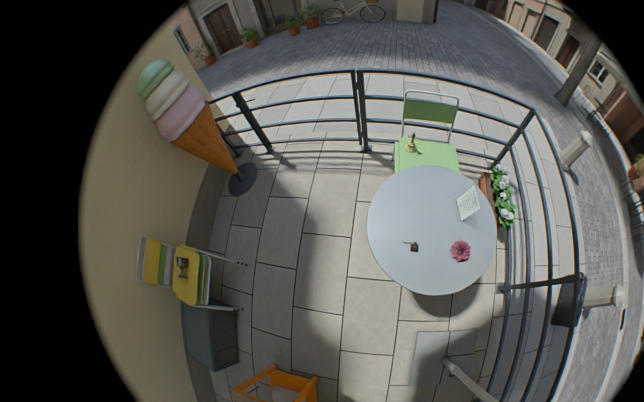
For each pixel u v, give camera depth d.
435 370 1.281
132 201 0.590
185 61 0.597
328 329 1.451
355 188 1.765
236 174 1.701
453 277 0.827
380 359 1.376
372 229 0.891
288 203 1.742
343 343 1.419
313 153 1.881
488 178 1.638
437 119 1.203
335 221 1.688
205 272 1.111
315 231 1.668
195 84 0.887
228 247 1.639
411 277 0.833
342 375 1.333
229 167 1.528
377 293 1.529
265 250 1.629
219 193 1.770
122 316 0.359
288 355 1.375
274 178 1.820
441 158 1.307
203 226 1.552
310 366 1.352
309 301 1.514
